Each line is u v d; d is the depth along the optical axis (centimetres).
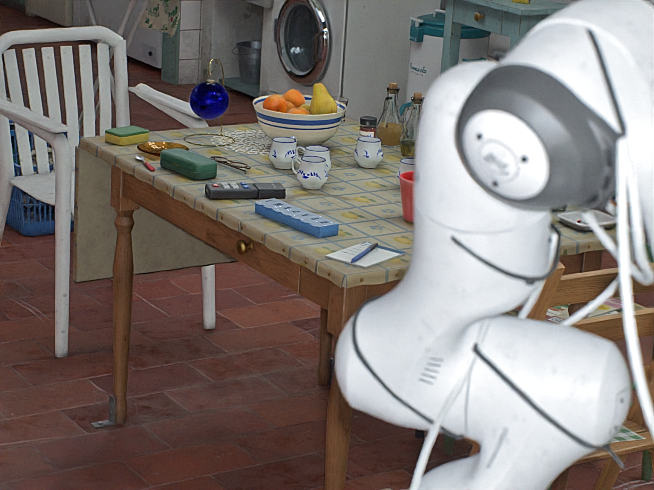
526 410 137.4
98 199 425.4
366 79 745.3
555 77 112.8
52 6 986.7
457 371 138.5
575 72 113.8
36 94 505.9
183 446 422.8
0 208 504.4
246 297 538.1
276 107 412.5
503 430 138.7
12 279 540.9
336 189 383.8
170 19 633.7
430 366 137.9
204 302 504.7
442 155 125.7
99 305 521.8
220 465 413.1
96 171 422.8
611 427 138.2
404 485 408.5
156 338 496.6
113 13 910.3
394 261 332.9
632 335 112.1
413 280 135.9
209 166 384.1
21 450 414.4
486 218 127.0
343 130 442.6
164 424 435.4
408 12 747.9
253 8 848.7
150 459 413.9
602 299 147.1
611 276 310.7
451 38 683.9
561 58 114.5
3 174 500.0
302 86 763.8
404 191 358.8
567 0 656.7
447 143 125.0
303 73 756.7
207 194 370.1
